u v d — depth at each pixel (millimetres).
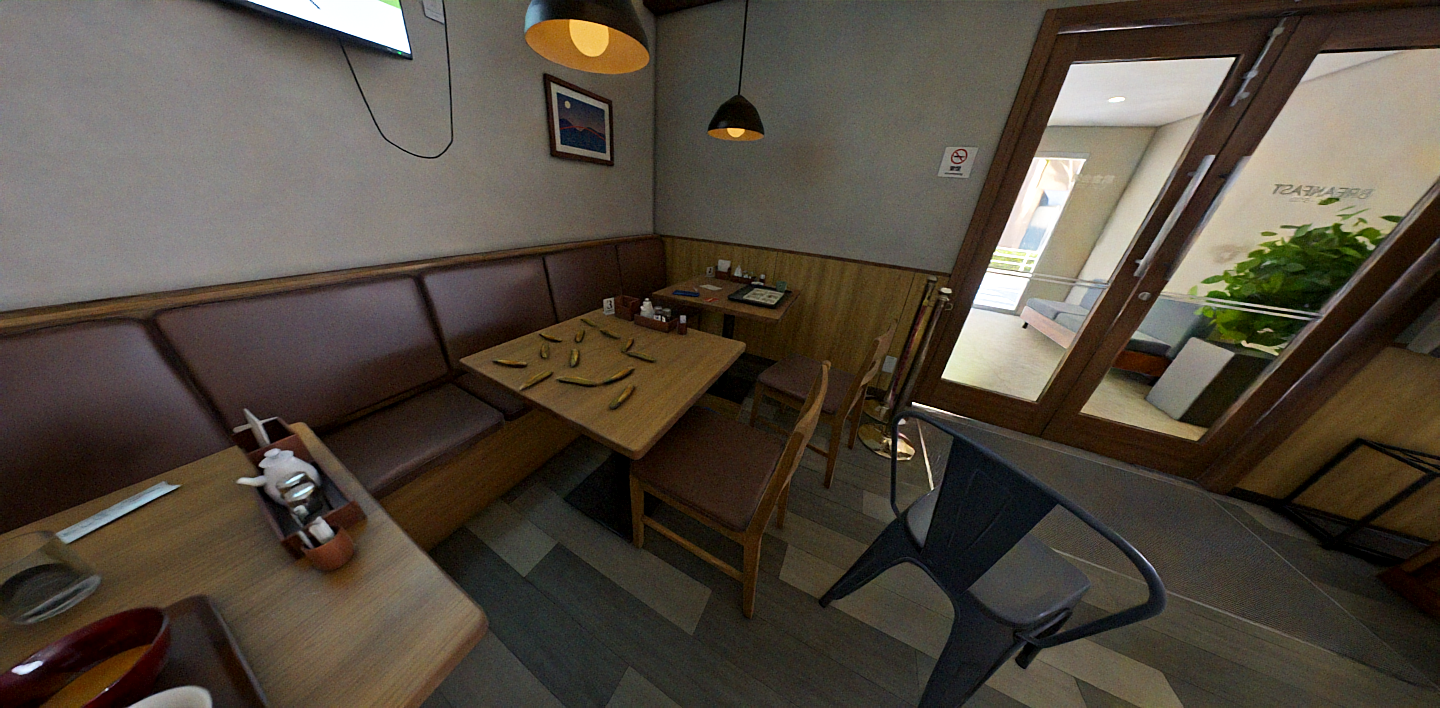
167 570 386
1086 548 1223
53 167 593
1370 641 926
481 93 1284
